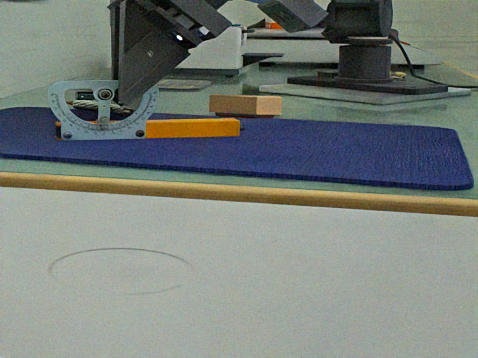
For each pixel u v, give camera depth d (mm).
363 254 350
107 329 268
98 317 279
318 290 306
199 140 630
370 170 514
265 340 260
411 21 1708
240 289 307
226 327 270
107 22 1477
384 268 331
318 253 352
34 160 566
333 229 390
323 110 845
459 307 288
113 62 646
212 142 621
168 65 629
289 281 316
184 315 281
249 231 386
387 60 988
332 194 466
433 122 756
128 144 612
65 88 622
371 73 983
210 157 558
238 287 309
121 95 617
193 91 1038
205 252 353
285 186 484
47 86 1103
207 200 449
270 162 540
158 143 616
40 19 1125
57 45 1202
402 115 806
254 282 314
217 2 632
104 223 401
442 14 1690
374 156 562
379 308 287
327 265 335
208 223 401
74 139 628
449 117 791
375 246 362
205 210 426
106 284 312
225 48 1246
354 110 845
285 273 325
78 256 347
